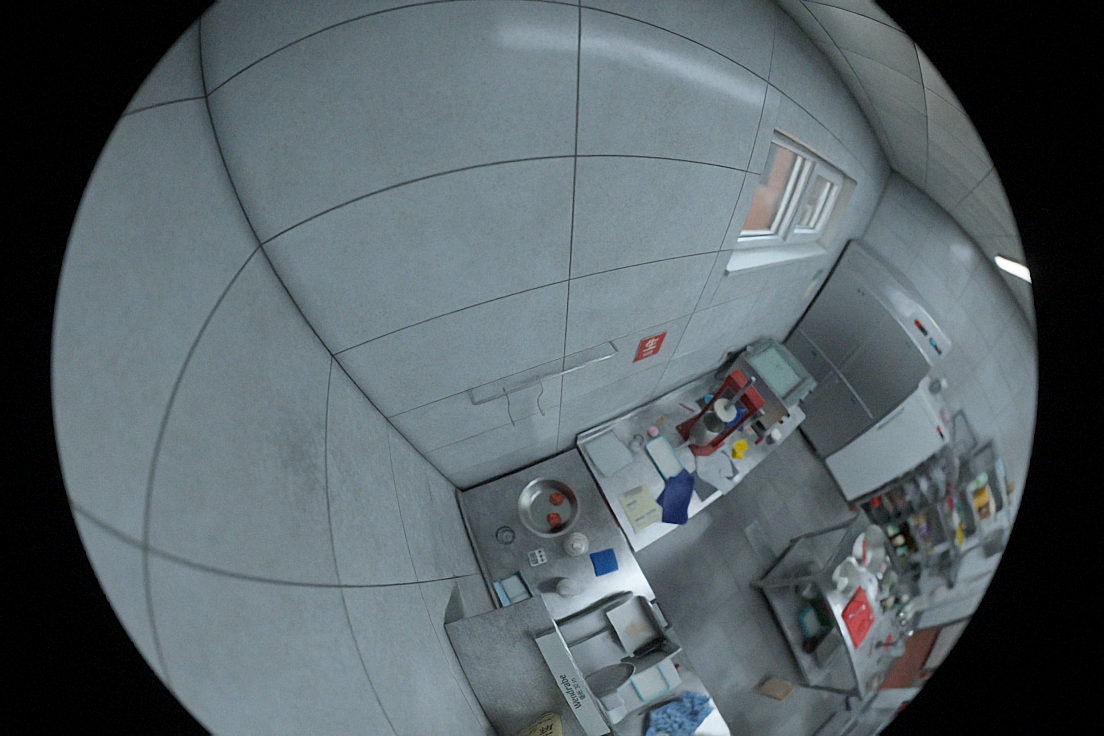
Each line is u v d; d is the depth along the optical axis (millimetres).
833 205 1049
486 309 645
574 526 1261
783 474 2093
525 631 488
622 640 792
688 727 485
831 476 1979
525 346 800
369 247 418
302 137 227
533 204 493
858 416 1559
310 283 403
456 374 767
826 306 1698
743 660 1112
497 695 374
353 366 588
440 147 347
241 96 112
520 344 785
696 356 1425
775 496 1974
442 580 641
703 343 1337
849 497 1708
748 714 721
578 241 601
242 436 211
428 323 602
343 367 575
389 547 471
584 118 385
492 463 1347
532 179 452
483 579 1049
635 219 608
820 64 250
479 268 556
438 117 307
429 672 310
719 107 408
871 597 610
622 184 522
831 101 370
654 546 1853
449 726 220
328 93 198
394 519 559
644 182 533
